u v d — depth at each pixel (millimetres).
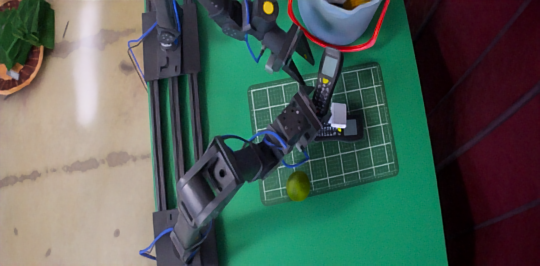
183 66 1463
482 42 1485
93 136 2363
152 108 1438
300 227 1407
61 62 2444
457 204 1750
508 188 1358
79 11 2510
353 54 1527
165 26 1318
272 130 1134
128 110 2398
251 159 1116
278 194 1423
